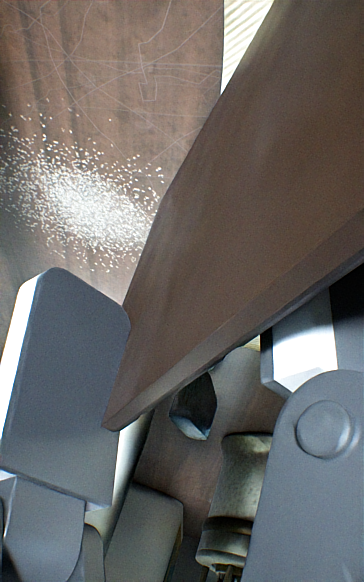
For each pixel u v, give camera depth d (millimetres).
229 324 54
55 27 135
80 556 96
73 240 210
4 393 97
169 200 150
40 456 94
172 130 150
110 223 194
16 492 91
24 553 89
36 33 138
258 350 233
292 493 54
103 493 101
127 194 178
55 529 94
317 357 61
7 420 93
